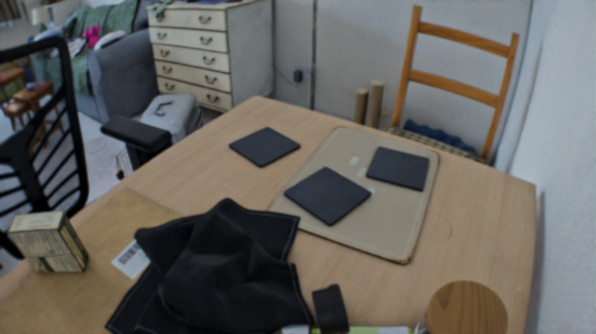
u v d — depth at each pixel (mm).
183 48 1970
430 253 449
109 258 415
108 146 2022
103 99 2057
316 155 628
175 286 344
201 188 552
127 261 415
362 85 2006
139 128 834
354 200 522
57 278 372
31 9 3125
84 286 371
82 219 478
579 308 249
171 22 1899
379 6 1690
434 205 529
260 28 1978
